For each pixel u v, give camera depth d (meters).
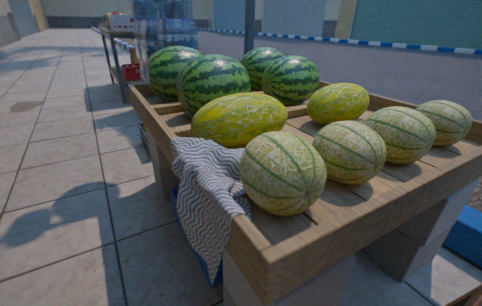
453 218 0.777
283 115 0.663
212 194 0.406
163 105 0.916
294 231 0.415
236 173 0.535
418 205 0.477
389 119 0.571
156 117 0.716
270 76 0.943
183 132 0.714
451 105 0.664
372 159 0.468
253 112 0.603
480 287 0.583
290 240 0.321
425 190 0.460
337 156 0.482
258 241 0.318
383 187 0.532
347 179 0.492
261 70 1.118
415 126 0.543
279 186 0.379
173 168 0.519
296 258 0.318
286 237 0.404
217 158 0.521
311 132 0.793
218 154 0.522
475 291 0.585
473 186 0.732
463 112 0.647
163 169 1.101
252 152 0.420
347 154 0.471
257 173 0.399
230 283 0.567
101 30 2.711
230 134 0.592
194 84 0.747
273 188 0.382
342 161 0.477
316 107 0.768
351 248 0.398
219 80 0.753
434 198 0.510
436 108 0.673
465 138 0.763
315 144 0.534
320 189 0.408
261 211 0.458
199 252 0.521
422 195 0.464
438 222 0.692
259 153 0.408
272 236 0.405
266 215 0.449
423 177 0.459
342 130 0.494
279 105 0.660
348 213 0.368
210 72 0.748
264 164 0.394
